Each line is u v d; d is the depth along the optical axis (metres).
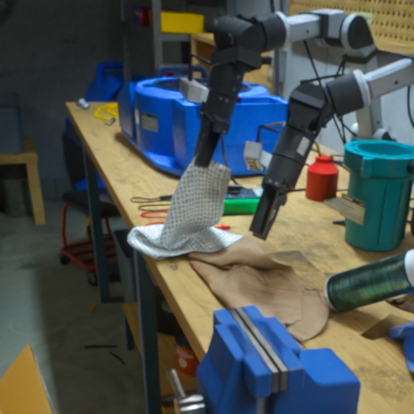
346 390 0.670
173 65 1.863
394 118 1.624
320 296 1.008
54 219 3.851
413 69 0.943
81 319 2.742
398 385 0.794
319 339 0.888
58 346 2.531
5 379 1.705
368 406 0.750
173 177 1.590
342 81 0.950
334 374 0.675
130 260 2.423
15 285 3.005
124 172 1.606
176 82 1.769
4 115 3.446
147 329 1.734
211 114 1.050
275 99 1.611
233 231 1.262
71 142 4.111
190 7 3.189
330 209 1.426
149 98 1.622
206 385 0.641
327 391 0.659
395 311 0.981
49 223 3.784
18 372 1.669
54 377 2.333
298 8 1.991
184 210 1.123
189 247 1.150
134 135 1.824
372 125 1.304
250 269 1.038
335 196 1.483
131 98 1.770
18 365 1.689
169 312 2.239
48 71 3.854
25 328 2.645
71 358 2.456
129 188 1.484
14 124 3.490
